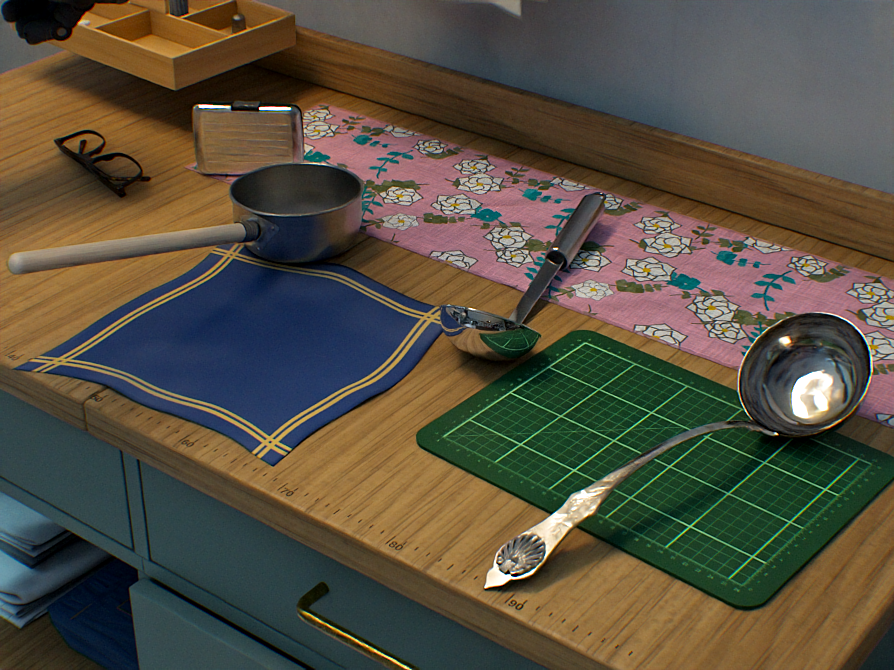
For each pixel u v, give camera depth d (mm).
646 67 1527
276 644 1256
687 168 1504
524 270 1390
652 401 1206
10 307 1331
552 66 1597
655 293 1356
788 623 992
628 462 1066
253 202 1448
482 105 1629
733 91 1478
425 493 1108
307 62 1760
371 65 1702
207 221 1473
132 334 1293
